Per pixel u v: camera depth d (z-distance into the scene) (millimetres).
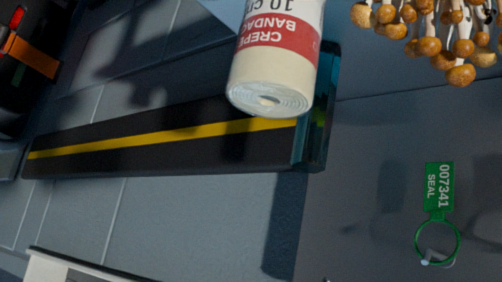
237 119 580
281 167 500
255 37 241
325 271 384
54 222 882
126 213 711
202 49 764
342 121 441
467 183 331
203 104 646
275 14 243
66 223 843
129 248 667
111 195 766
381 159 393
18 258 939
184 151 629
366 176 397
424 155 366
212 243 553
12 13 842
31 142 1184
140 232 664
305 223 420
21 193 1079
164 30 892
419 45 222
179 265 576
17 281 894
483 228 309
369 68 382
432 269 322
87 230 775
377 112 417
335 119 448
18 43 841
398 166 379
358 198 393
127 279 610
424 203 318
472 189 327
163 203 655
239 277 501
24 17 863
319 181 430
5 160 1217
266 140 529
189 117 656
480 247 305
